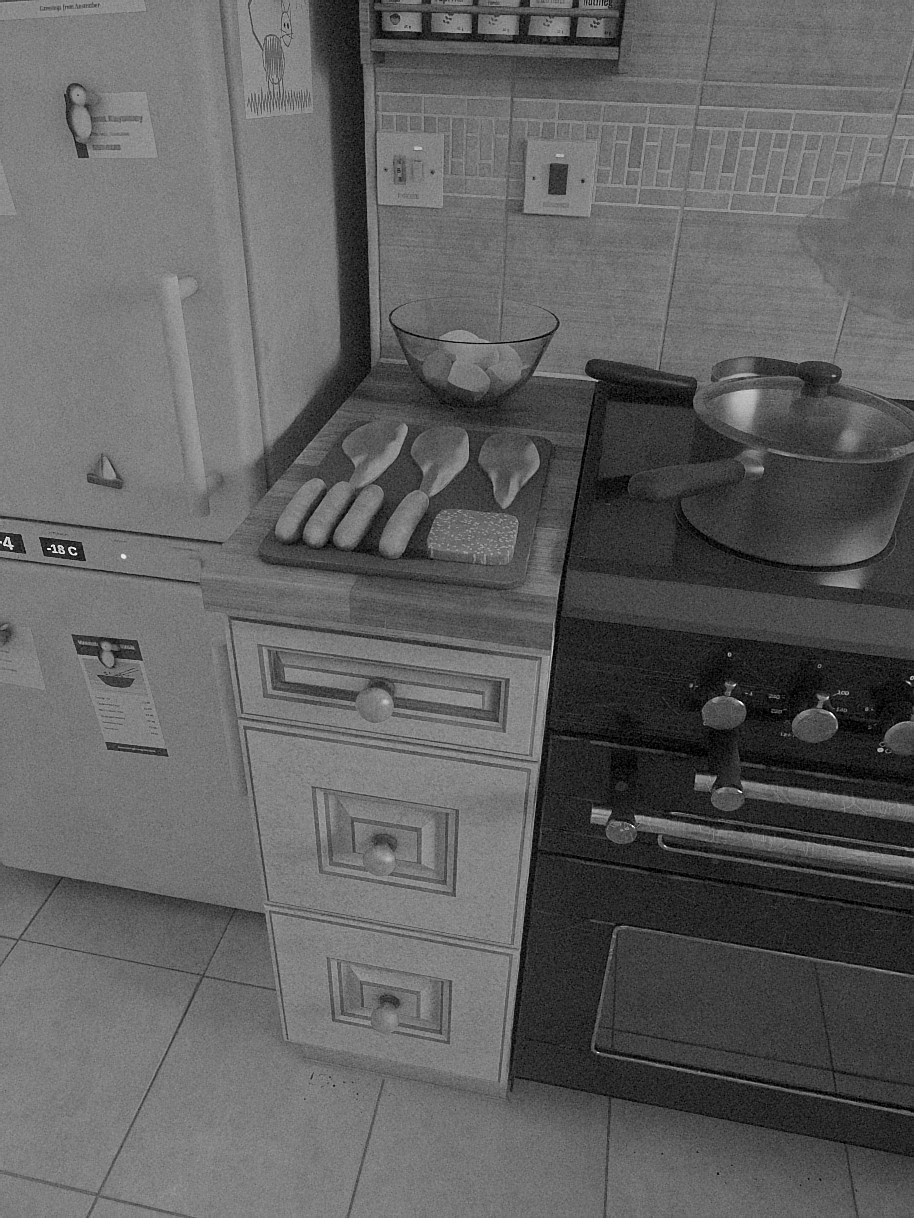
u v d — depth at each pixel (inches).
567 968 40.30
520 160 42.94
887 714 29.41
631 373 38.95
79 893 61.94
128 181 34.14
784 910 35.72
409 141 43.06
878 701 29.91
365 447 38.10
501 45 38.32
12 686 50.62
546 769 34.15
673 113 40.70
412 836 36.57
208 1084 51.02
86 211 35.07
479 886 37.40
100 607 46.13
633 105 40.86
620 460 38.46
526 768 33.41
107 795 54.25
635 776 33.18
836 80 38.89
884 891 34.16
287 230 40.67
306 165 41.99
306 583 29.67
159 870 57.33
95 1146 48.03
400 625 29.60
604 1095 50.53
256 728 34.96
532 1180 47.21
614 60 40.03
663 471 26.23
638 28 39.23
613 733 32.79
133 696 49.19
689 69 39.69
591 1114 50.18
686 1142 49.04
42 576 45.74
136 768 52.40
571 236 44.35
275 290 40.16
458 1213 45.79
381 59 41.11
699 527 32.82
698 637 29.89
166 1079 51.20
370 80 42.19
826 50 38.39
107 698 49.66
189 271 35.60
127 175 34.02
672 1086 43.72
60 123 33.45
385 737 33.92
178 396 36.01
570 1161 48.05
